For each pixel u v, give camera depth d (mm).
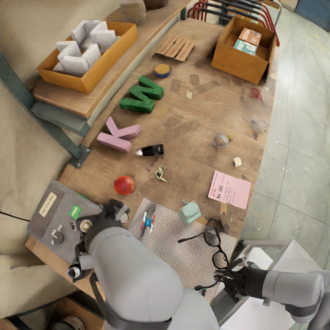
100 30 394
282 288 308
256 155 720
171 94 844
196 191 677
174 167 713
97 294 173
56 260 592
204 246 605
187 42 948
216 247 601
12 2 238
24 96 387
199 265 582
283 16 2674
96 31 395
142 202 668
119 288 143
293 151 1586
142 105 776
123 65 432
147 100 785
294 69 2023
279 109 1768
